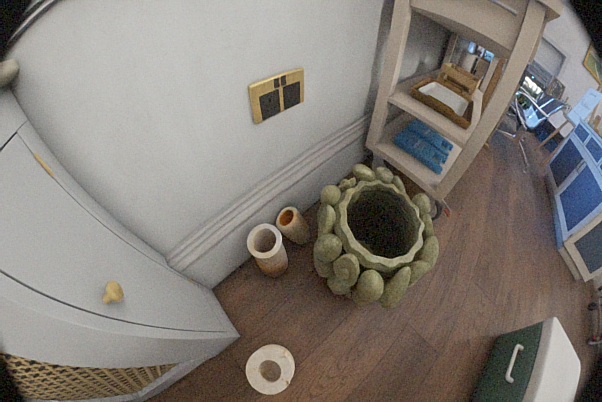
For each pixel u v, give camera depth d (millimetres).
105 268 158
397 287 353
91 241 151
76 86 98
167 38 161
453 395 333
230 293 595
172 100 227
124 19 99
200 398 384
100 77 121
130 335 136
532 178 914
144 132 220
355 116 657
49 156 96
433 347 453
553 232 596
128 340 136
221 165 383
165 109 227
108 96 145
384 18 398
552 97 560
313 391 421
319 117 519
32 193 61
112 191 219
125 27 107
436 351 443
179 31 166
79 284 99
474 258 612
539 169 1008
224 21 198
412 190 824
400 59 442
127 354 145
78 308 84
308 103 452
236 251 580
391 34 390
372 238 651
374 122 651
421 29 566
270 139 442
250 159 435
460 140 422
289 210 620
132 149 218
